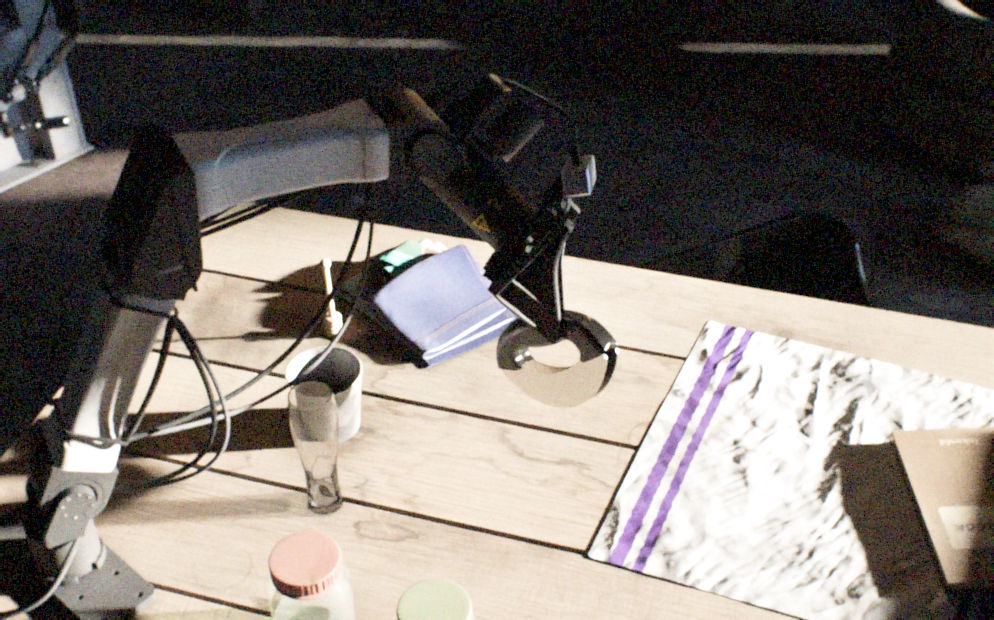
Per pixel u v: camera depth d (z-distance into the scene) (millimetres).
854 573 1325
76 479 1247
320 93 3633
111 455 1253
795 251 2545
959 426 1485
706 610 1294
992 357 1575
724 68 3712
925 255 3032
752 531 1370
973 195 3036
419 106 1227
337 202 3227
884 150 3375
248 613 1298
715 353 1586
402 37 3877
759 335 1611
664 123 3490
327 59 3781
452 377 1560
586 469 1442
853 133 3440
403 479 1434
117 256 1194
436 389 1544
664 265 2403
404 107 1222
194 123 3520
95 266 3040
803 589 1311
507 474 1438
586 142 3423
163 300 1167
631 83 3653
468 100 1268
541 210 1267
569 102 3579
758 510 1392
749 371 1560
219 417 1301
